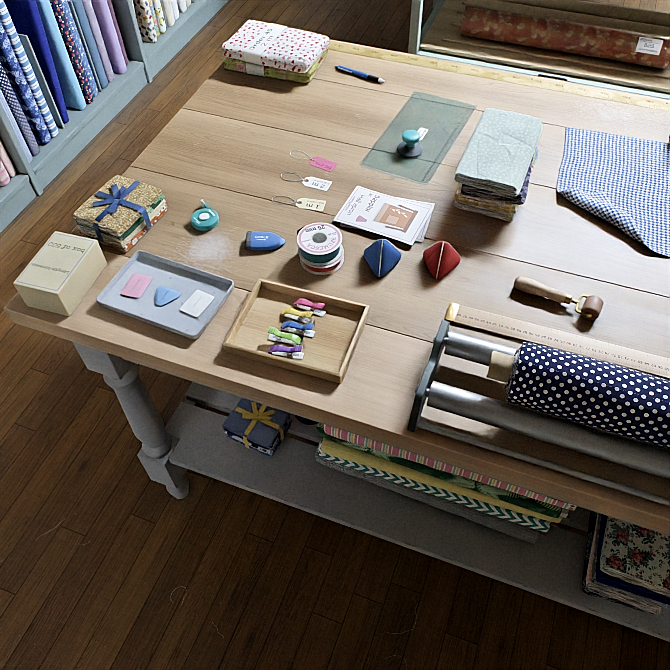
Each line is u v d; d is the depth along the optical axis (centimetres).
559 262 115.7
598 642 158.6
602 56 266.9
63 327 108.8
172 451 162.1
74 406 202.4
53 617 164.4
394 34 336.6
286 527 177.6
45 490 185.5
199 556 173.1
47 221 254.4
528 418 90.1
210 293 112.2
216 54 327.7
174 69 319.9
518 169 116.9
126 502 182.8
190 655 158.4
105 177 270.2
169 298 111.1
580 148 135.3
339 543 174.6
